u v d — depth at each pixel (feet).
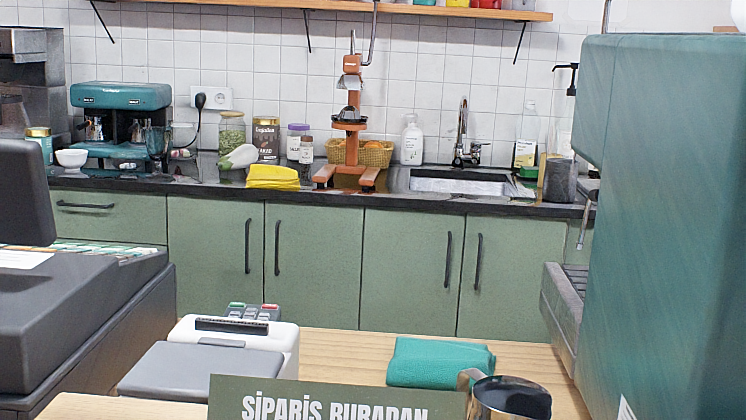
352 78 7.008
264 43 8.436
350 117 7.107
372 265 7.010
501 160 8.633
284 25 8.372
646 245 1.946
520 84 8.397
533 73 8.357
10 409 2.070
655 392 1.801
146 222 7.025
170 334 2.525
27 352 2.071
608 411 2.183
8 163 2.239
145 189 6.872
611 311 2.227
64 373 2.284
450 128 8.570
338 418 1.342
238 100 8.622
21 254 2.676
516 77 8.379
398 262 6.988
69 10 8.457
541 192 7.352
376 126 8.612
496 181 8.267
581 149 2.748
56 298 2.282
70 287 2.382
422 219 6.867
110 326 2.642
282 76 8.522
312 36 8.387
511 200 6.913
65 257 2.676
